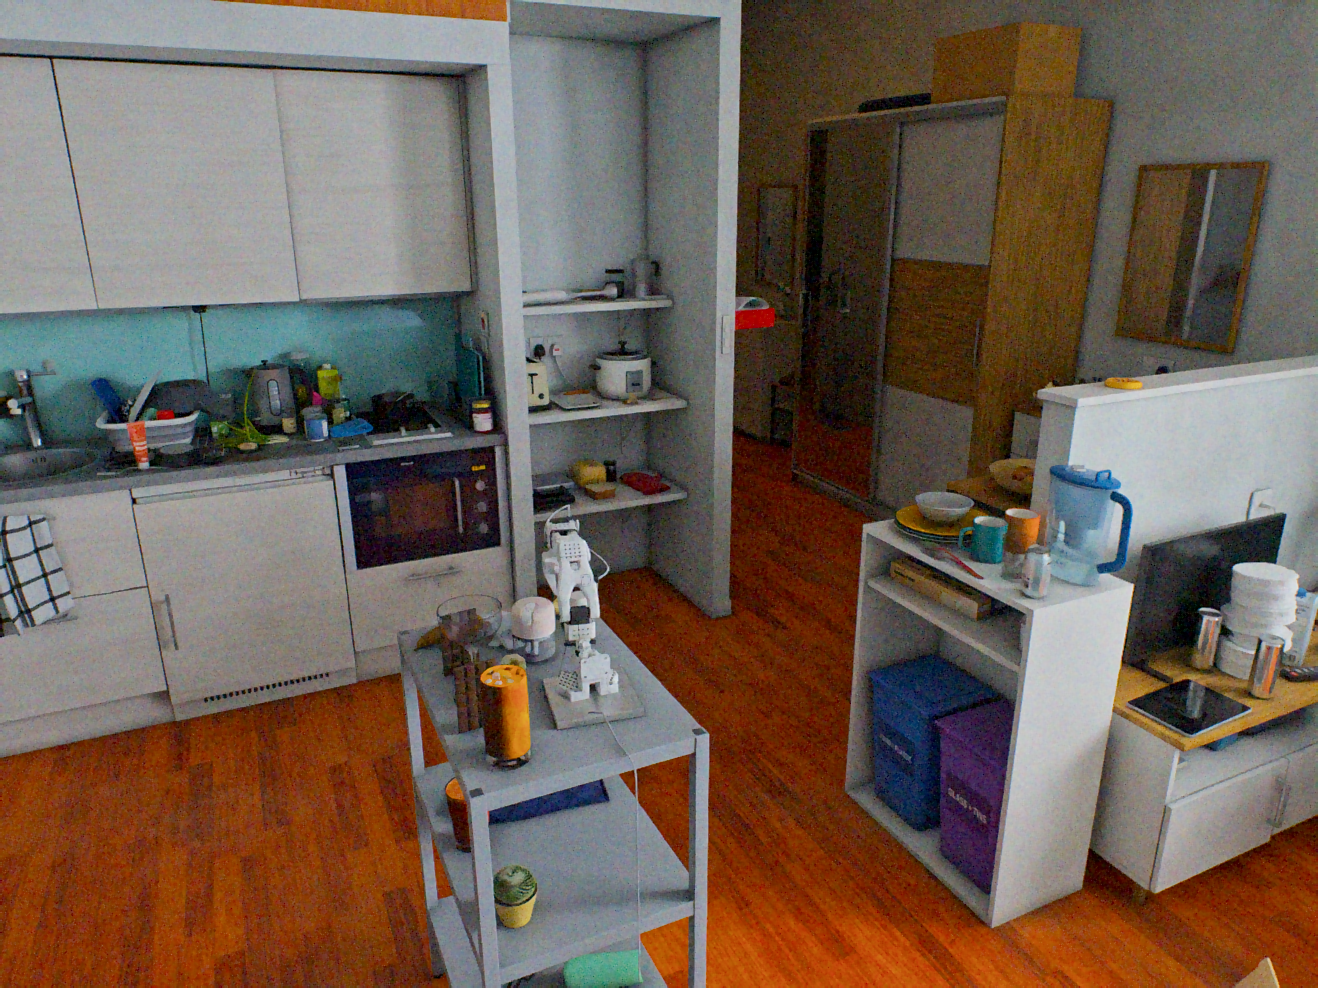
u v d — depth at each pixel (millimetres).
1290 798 2384
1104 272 4190
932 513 2368
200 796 2752
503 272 3092
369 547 3213
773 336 6353
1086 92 4146
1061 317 4262
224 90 2854
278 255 3046
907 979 2100
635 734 1496
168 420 3011
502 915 1522
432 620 3390
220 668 3107
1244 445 2533
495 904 1516
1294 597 2304
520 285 3129
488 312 3284
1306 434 2646
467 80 3117
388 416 3445
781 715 3162
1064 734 2148
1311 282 3401
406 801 2725
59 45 2486
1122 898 2337
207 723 3132
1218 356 3760
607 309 3682
